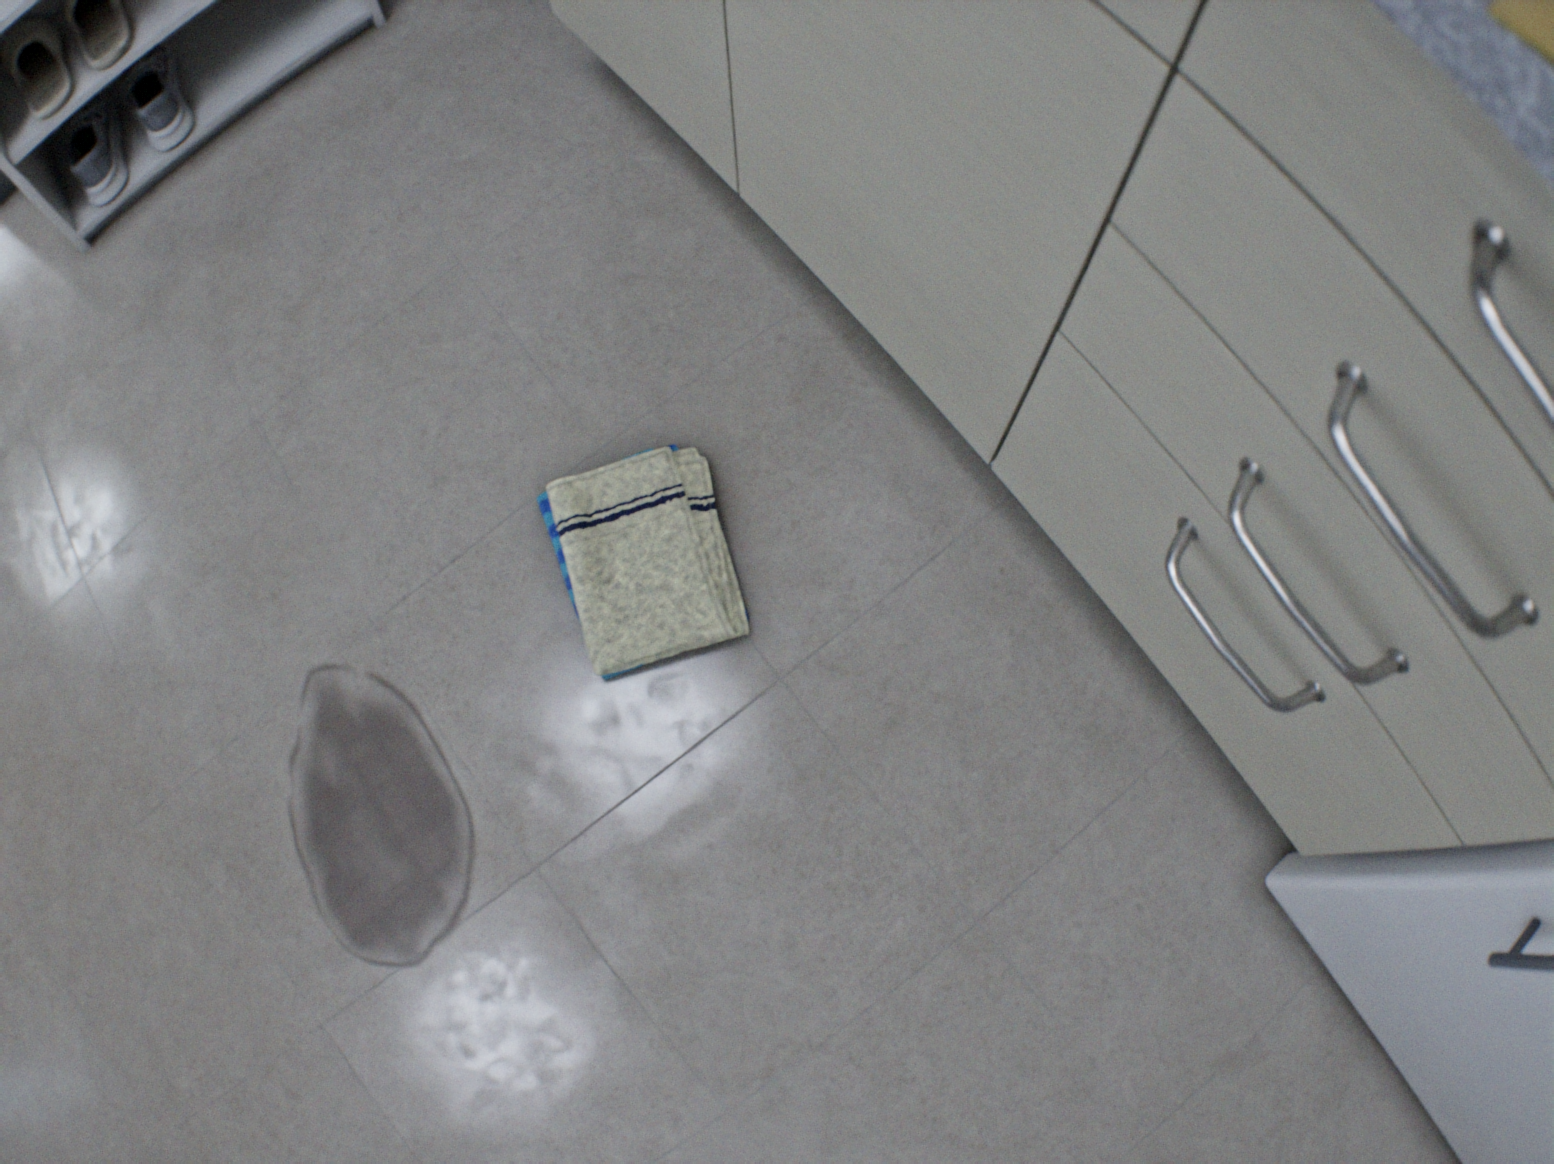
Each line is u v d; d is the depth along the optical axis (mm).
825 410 1178
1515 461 399
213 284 1246
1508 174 309
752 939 1027
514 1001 1008
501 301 1223
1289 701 695
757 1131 970
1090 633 1107
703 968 1019
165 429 1189
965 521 1142
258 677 1102
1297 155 414
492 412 1184
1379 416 476
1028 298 728
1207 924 1019
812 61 748
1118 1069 979
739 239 1240
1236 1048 979
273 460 1173
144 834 1050
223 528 1151
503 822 1060
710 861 1049
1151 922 1022
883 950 1022
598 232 1247
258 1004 1000
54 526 1157
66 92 1041
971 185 688
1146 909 1026
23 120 1054
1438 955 705
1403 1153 926
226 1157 945
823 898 1038
